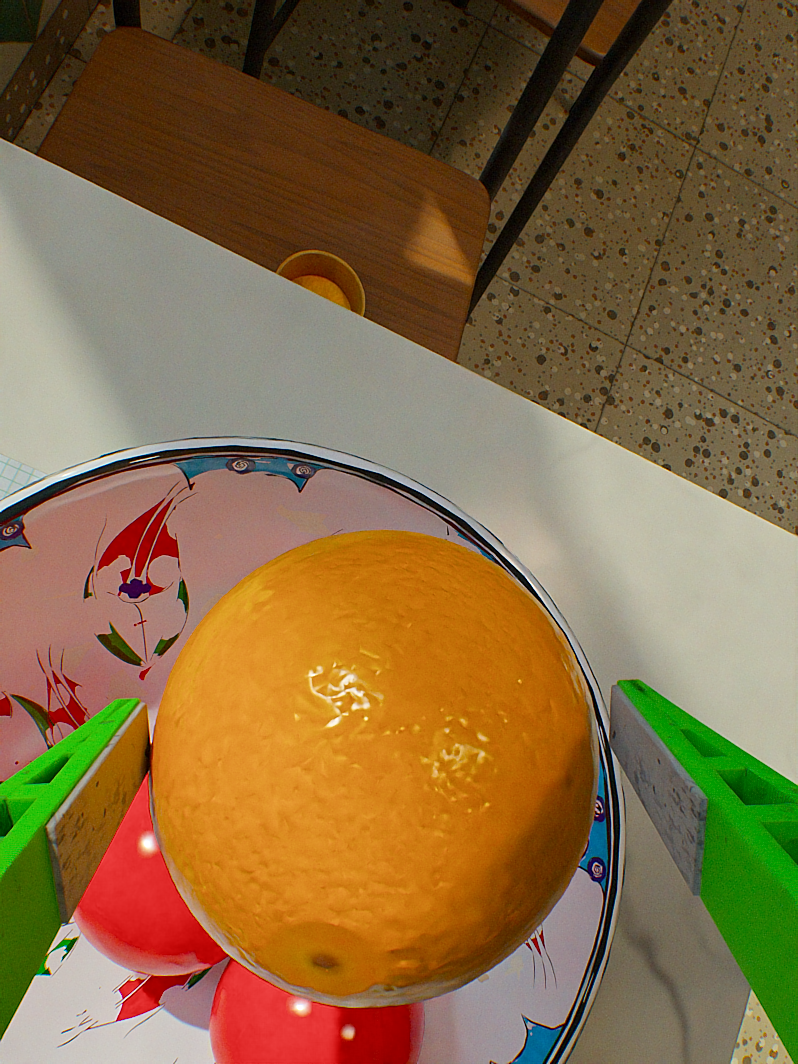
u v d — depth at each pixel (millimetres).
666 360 1259
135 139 629
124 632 279
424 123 1205
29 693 265
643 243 1278
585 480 366
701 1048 344
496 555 265
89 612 269
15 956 82
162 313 326
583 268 1243
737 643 375
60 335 315
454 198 694
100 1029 259
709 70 1361
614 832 263
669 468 1235
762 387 1300
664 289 1276
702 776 98
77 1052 251
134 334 322
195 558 277
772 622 381
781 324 1327
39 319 314
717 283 1305
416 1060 239
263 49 887
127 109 630
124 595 273
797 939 73
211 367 329
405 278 672
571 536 360
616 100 1303
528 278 1216
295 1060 218
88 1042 255
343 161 672
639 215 1283
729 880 88
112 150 623
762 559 384
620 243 1267
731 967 353
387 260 670
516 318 1201
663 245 1287
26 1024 247
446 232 688
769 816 88
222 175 643
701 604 373
